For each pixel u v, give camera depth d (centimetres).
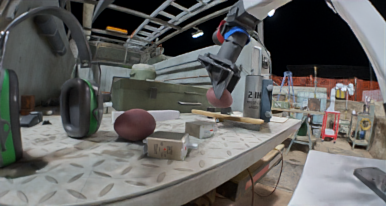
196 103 72.5
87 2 93.6
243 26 34.9
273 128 45.3
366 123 293.8
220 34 37.7
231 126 43.5
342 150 228.5
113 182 9.8
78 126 17.5
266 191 123.7
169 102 64.9
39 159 7.2
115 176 10.9
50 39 33.1
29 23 13.5
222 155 20.6
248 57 100.7
